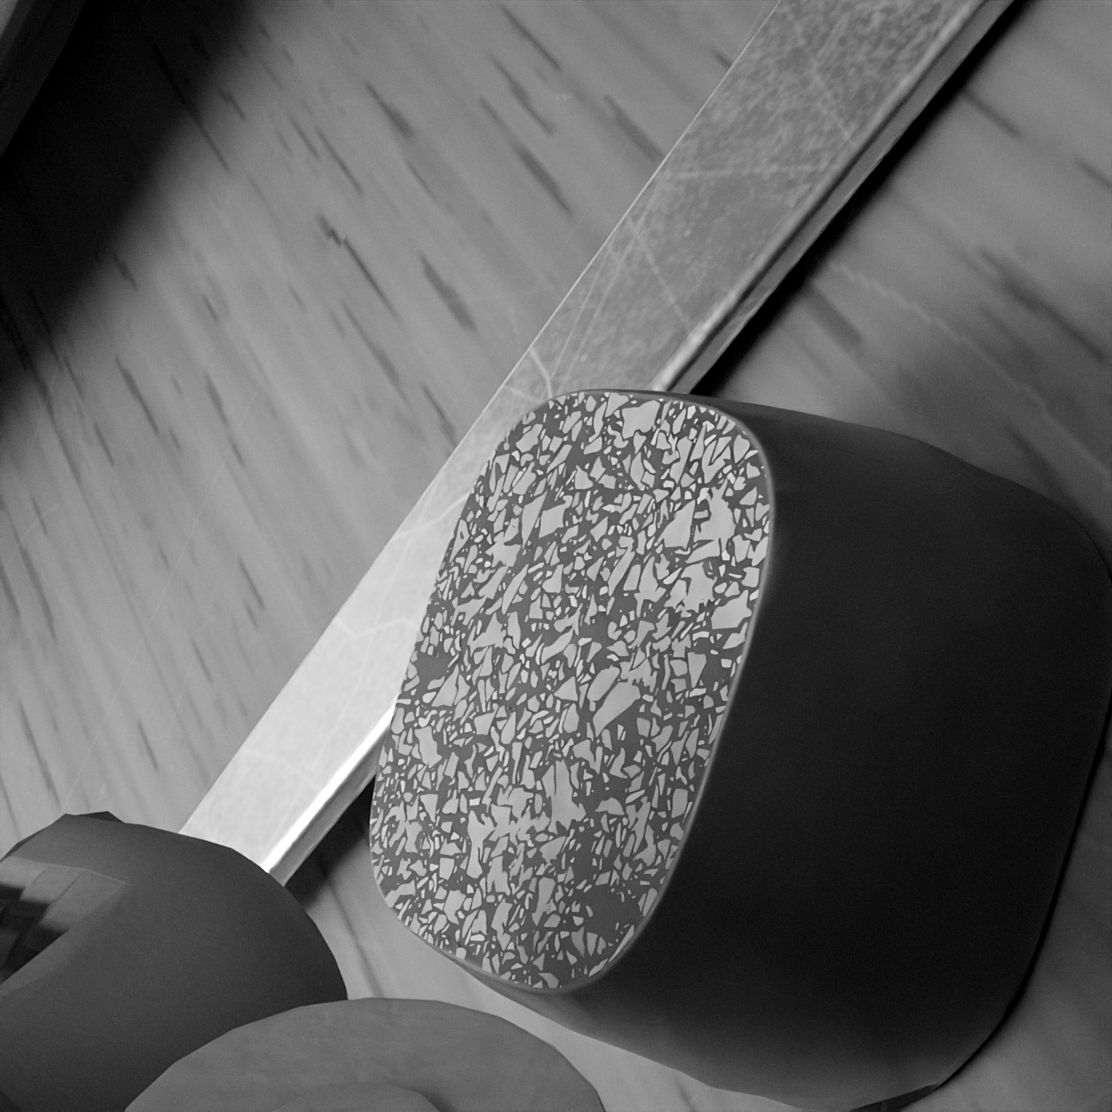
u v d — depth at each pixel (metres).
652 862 0.108
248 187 0.204
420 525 0.159
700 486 0.113
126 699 0.195
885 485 0.111
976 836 0.112
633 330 0.147
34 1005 0.092
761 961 0.109
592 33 0.169
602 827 0.111
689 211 0.147
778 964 0.109
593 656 0.116
